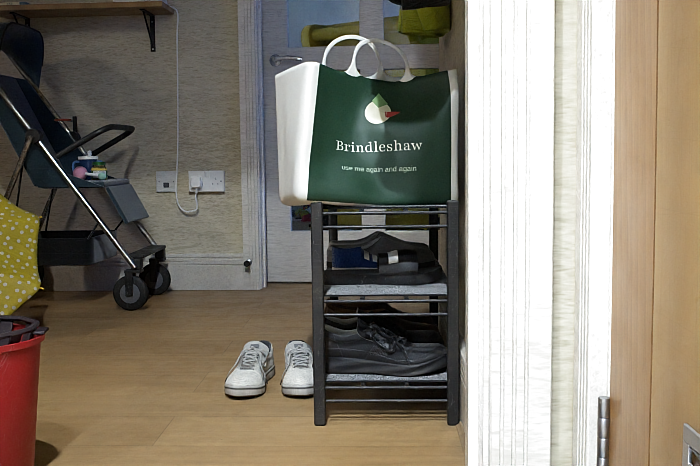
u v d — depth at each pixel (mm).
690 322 623
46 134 3453
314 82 1755
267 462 1588
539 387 939
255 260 3599
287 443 1692
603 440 845
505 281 930
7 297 2633
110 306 3250
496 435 946
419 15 2101
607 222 839
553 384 958
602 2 820
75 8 3351
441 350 1859
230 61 3546
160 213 3614
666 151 672
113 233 3411
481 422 976
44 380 2184
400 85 1847
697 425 609
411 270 1906
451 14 2134
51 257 3159
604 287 845
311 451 1644
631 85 763
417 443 1682
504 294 933
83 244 3150
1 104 3103
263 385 2036
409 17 2217
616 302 819
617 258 815
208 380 2171
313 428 1782
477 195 983
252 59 3523
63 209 3628
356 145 1807
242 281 3610
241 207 3600
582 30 863
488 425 962
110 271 3627
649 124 714
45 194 3625
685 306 633
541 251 926
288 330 2773
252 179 3568
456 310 1764
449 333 1769
